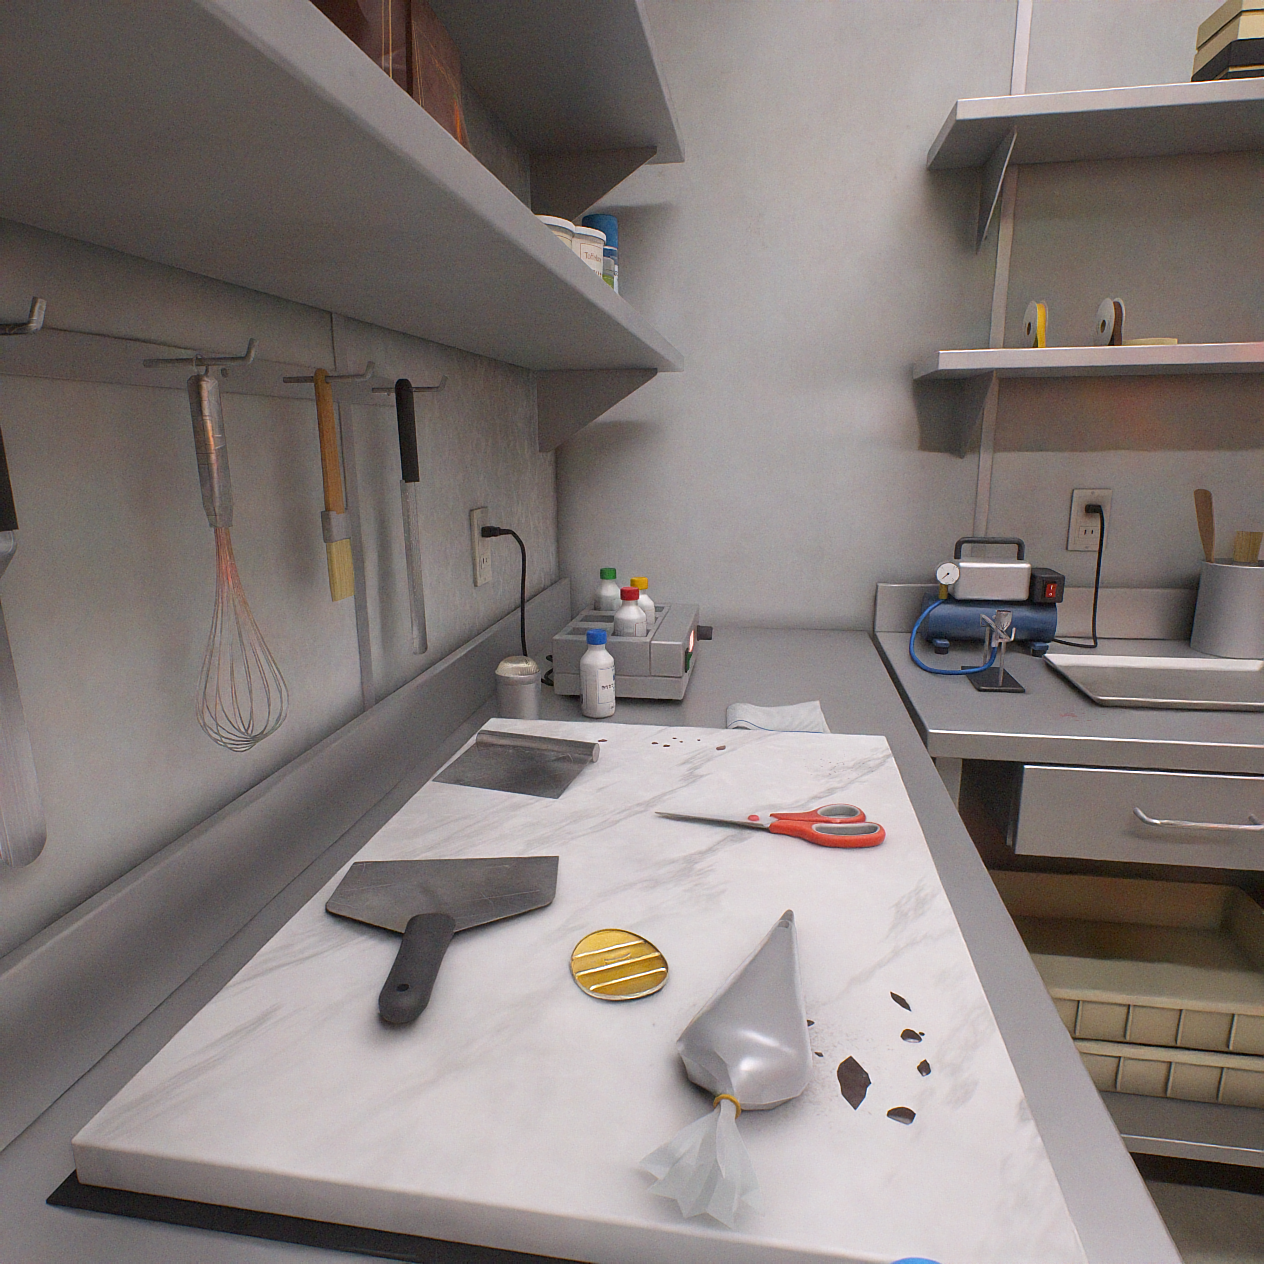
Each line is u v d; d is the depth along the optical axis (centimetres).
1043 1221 39.2
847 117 154.9
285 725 80.0
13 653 50.8
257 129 34.7
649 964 58.5
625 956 58.6
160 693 63.3
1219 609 149.8
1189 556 162.0
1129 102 125.4
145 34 26.5
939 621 153.9
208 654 68.7
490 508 137.4
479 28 103.3
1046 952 156.3
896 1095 46.8
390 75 54.2
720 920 64.0
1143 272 152.6
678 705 126.3
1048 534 165.3
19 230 50.4
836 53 152.9
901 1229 38.9
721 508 174.9
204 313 67.0
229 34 26.6
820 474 170.0
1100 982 147.6
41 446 52.3
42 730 53.0
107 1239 42.4
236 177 40.9
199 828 65.3
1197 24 143.0
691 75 157.7
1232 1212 136.7
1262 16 125.0
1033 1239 38.4
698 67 157.2
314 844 80.2
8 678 48.1
